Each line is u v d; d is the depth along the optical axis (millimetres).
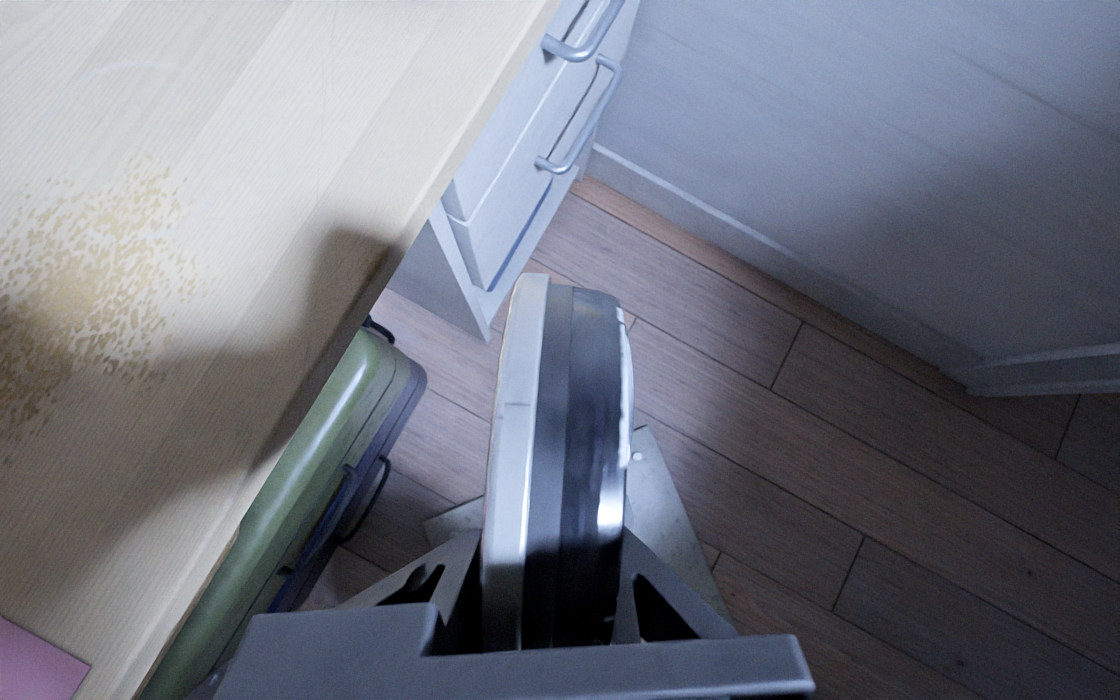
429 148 287
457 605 104
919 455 1210
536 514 103
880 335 1235
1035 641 1174
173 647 636
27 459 255
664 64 821
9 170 271
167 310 267
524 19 300
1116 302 797
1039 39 532
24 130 274
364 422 792
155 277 269
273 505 665
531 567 104
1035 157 650
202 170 278
